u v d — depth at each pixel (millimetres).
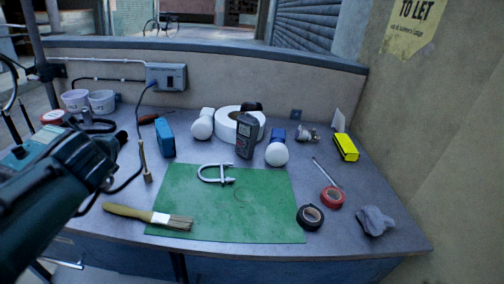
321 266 394
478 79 322
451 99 379
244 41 8134
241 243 359
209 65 716
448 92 387
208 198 440
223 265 389
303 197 472
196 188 460
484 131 307
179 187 456
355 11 806
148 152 547
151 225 363
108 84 747
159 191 437
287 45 2560
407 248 360
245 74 731
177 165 517
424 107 453
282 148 528
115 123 620
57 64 695
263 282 434
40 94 2493
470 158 328
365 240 377
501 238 257
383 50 623
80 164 205
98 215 360
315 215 421
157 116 689
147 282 668
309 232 390
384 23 617
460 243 321
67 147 200
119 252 371
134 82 745
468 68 342
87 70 717
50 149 432
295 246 362
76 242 365
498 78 286
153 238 343
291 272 406
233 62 710
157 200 416
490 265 263
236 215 410
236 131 554
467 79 344
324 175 545
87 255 393
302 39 1914
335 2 1199
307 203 456
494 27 291
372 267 410
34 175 154
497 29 287
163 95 772
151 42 672
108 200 395
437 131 410
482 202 296
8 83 2392
